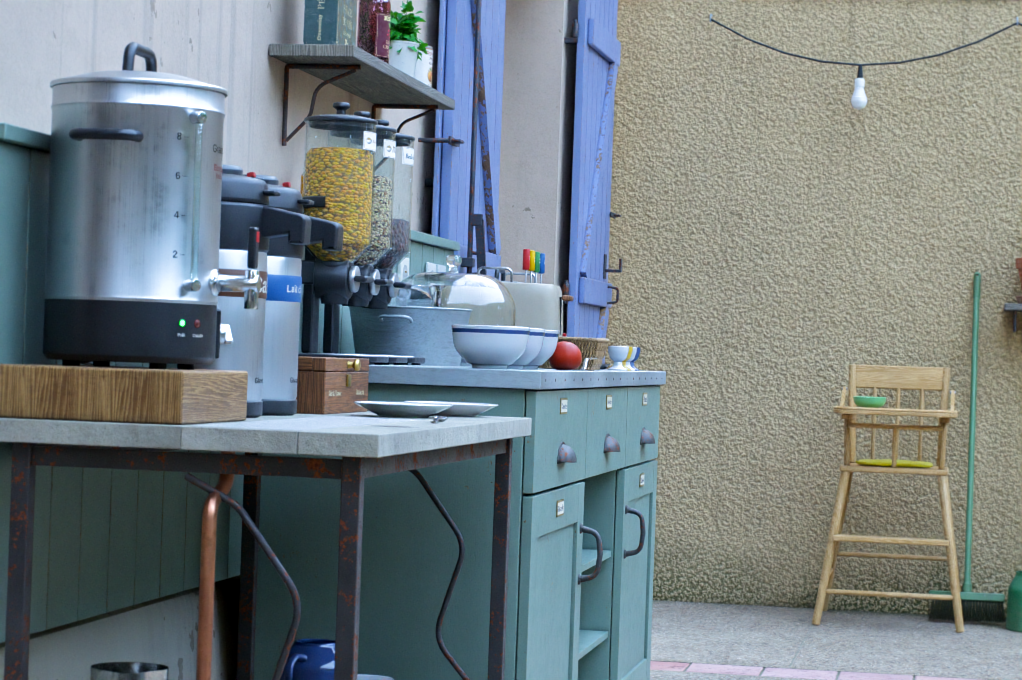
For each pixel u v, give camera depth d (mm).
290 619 4397
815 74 9360
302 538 4395
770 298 9384
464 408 4110
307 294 4608
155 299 3253
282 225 3618
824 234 9349
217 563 4258
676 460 9433
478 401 4344
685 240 9440
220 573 4278
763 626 8629
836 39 9349
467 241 6562
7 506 3300
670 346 9443
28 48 3639
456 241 6410
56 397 3219
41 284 3394
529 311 5592
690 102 9445
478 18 6367
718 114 9425
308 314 4607
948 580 9253
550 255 8460
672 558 9431
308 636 4391
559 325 5659
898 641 8306
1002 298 9231
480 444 3982
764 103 9393
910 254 9290
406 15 5537
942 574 9257
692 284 9436
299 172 5153
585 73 8538
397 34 5531
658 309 9455
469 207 6366
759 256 9392
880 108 9313
